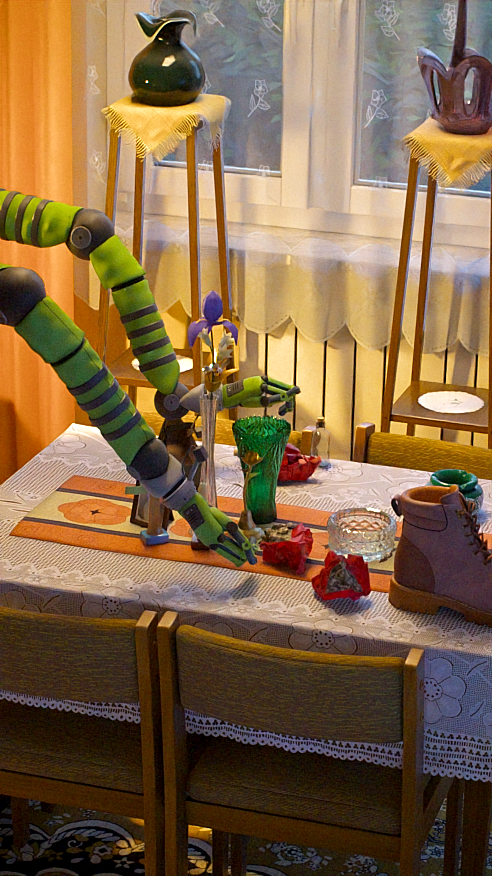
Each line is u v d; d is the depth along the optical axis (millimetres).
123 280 4357
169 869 3935
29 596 3922
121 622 3744
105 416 3810
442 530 3775
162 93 5214
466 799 4061
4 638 3784
